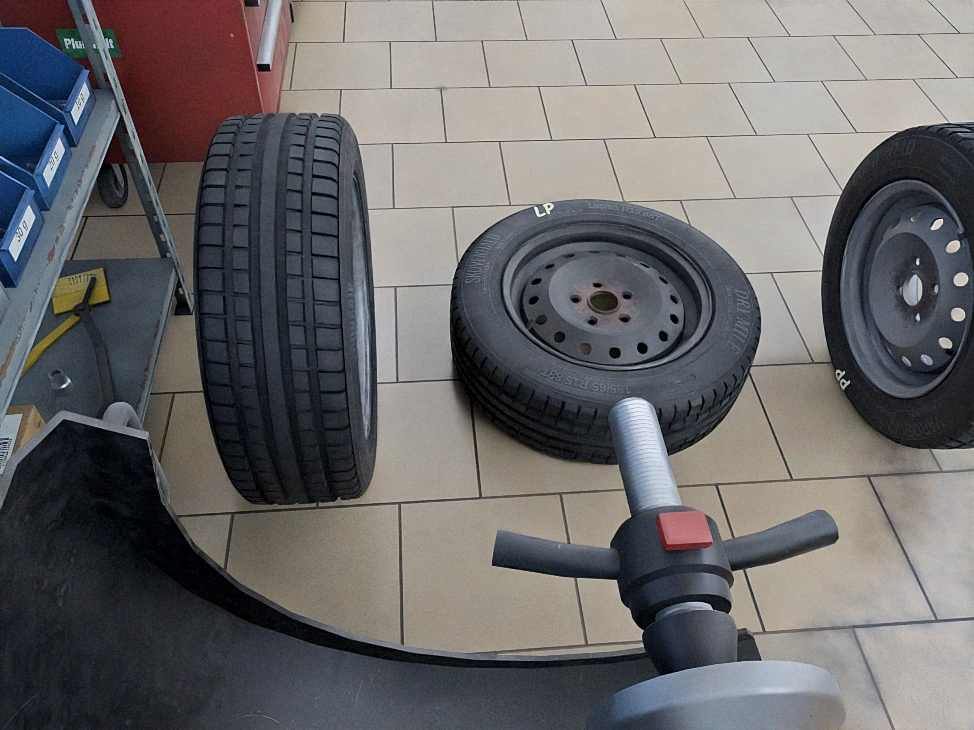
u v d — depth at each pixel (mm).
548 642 1287
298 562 1364
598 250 1726
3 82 1165
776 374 1682
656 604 535
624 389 1399
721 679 445
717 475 1510
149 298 1572
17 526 497
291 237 1021
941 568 1399
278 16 1863
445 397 1611
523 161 2157
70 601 577
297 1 2724
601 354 1500
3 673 488
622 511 1451
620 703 467
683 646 512
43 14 1556
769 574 1379
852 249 1598
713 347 1474
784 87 2456
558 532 1418
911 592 1367
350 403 1070
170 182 2044
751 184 2123
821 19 2763
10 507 484
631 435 630
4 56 1271
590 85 2429
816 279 1883
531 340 1479
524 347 1460
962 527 1454
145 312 1546
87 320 1509
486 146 2197
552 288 1592
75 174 1209
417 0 2759
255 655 774
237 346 1012
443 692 894
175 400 1584
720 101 2392
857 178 1544
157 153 1804
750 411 1614
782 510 1464
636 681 935
